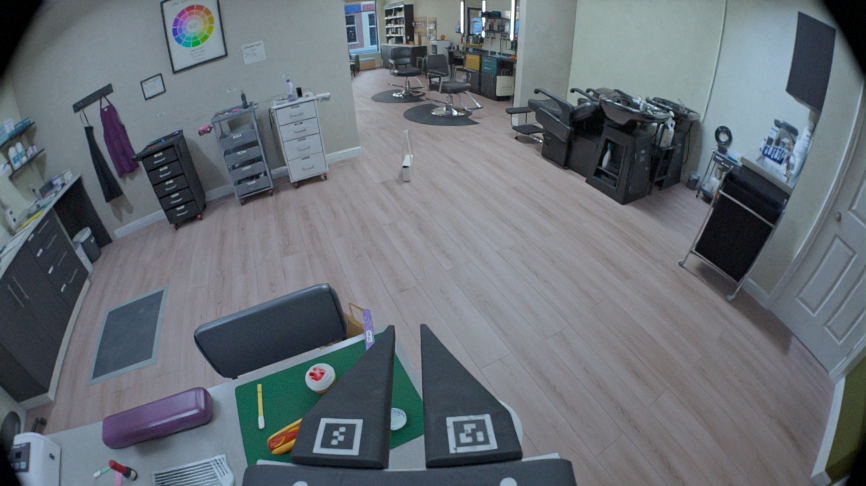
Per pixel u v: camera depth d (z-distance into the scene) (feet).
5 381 2.360
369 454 0.353
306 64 8.744
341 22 8.371
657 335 5.199
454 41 20.826
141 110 6.726
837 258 3.242
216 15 6.359
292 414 1.972
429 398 0.449
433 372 0.506
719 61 7.004
